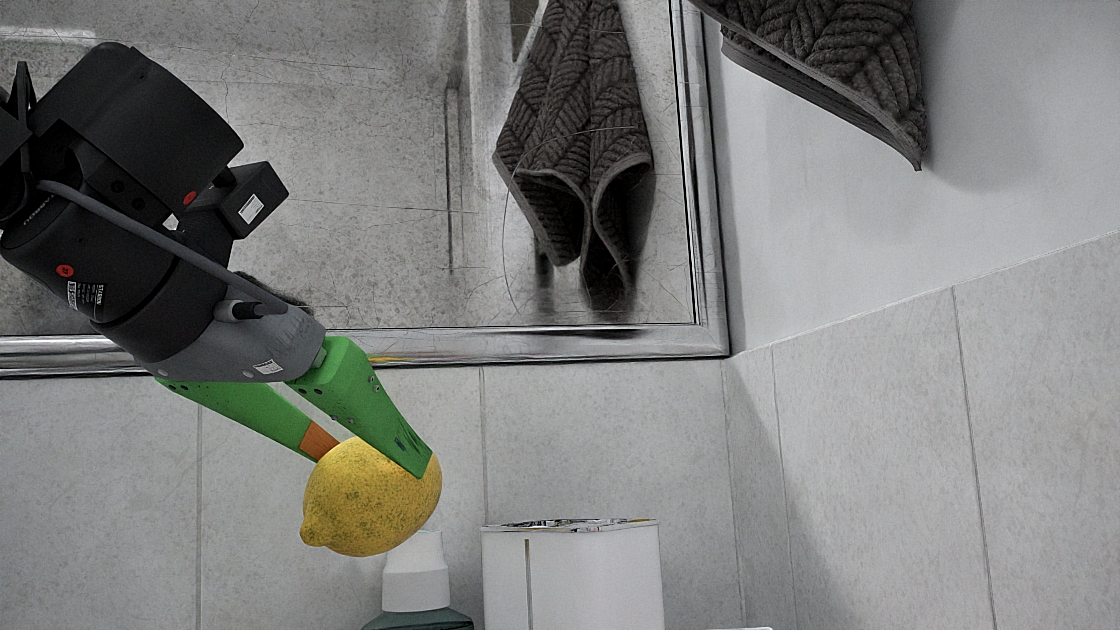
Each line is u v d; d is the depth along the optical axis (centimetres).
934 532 47.9
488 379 70.1
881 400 52.5
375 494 53.7
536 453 69.9
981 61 45.1
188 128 41.5
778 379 65.1
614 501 70.6
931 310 47.9
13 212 42.4
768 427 66.8
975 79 45.6
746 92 71.6
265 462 65.5
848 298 57.5
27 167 40.4
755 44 57.5
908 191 51.2
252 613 63.6
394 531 54.6
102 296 41.8
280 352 44.3
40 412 62.8
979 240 45.5
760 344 69.9
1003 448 42.8
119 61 42.1
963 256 46.7
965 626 45.6
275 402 56.2
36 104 41.4
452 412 69.0
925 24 49.4
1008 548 42.5
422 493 55.9
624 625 54.2
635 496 71.0
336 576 65.2
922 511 48.9
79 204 39.7
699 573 71.1
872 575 53.7
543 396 70.8
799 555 62.4
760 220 69.6
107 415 63.7
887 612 52.3
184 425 64.7
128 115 40.8
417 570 61.4
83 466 62.8
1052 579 39.9
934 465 47.9
